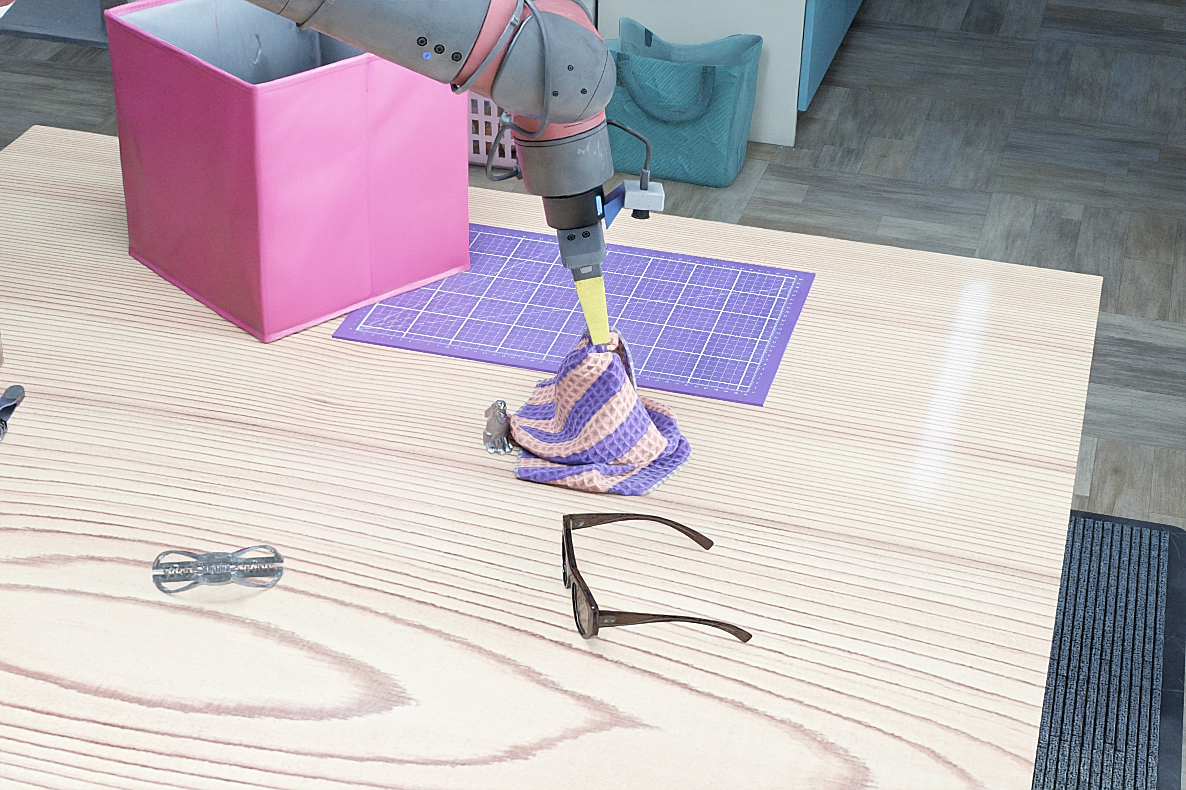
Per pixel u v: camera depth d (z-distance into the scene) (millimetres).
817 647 1757
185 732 1638
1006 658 1752
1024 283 2345
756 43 4261
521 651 1740
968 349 2210
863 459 2015
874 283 2334
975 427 2073
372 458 1989
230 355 2151
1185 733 2808
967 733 1666
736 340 2205
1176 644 2972
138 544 1855
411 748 1630
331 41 2382
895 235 4093
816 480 1980
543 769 1613
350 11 1629
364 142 2153
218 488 1937
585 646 1748
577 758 1625
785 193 4245
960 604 1816
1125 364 3676
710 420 2069
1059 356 2203
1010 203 4237
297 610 1779
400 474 1967
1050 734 2788
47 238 2367
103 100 4549
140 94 2193
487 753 1627
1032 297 2317
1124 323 3808
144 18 2235
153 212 2255
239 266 2151
